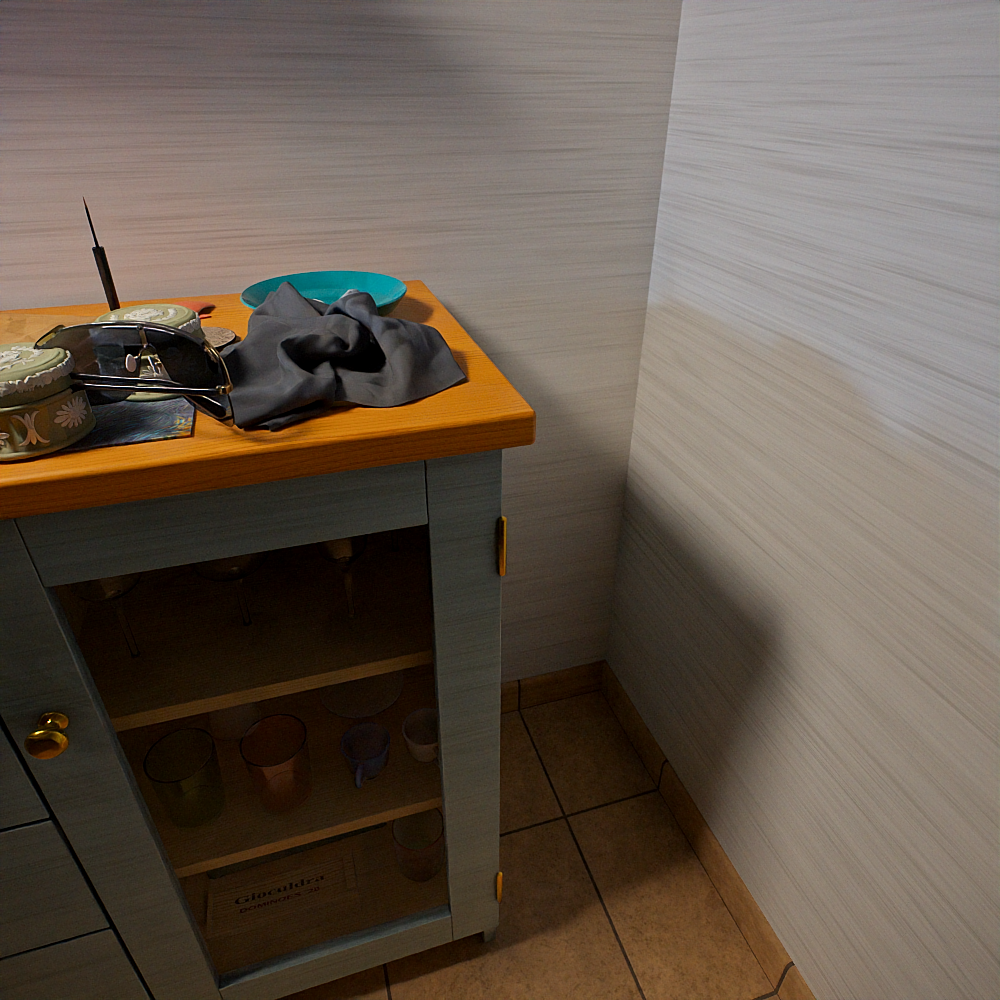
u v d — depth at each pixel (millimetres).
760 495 821
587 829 1146
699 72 808
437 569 601
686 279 900
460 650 659
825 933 832
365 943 866
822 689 768
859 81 600
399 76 770
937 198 547
